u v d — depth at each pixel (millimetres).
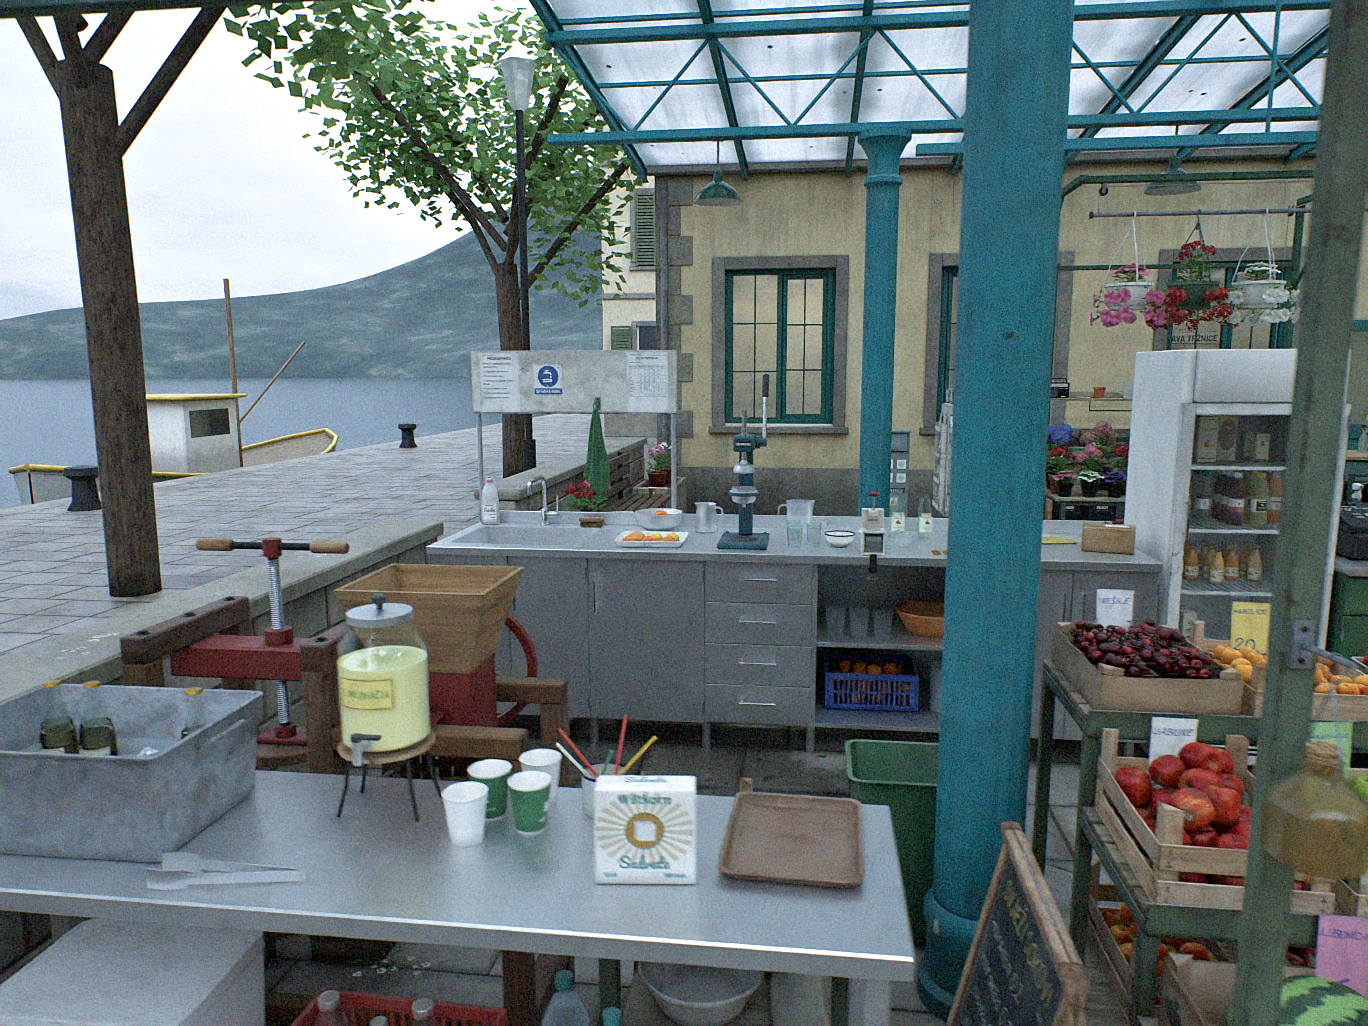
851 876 1540
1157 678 2028
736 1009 2137
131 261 6593
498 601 2154
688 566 3899
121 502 6677
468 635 2064
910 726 3911
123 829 1575
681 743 4113
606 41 6448
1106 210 9554
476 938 1413
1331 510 1097
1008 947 1632
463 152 13347
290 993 2227
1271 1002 1199
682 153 9543
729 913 1439
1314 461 1091
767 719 3959
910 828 2590
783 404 10370
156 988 1739
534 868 1571
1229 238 9447
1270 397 3542
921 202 9771
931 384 10021
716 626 3924
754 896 1486
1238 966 1230
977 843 2283
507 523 4605
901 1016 2376
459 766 2355
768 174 9924
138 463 6710
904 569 4415
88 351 6515
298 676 2206
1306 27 6604
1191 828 1712
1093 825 1997
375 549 4022
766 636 3903
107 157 6408
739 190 9987
